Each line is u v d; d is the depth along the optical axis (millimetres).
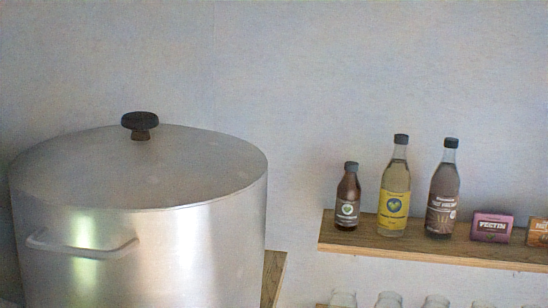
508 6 1248
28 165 518
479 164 1372
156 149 535
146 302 481
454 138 1266
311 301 1565
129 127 539
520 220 1400
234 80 1401
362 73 1347
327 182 1448
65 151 527
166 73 1053
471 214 1415
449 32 1286
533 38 1261
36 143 631
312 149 1426
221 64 1393
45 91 639
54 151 533
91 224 455
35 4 600
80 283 476
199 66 1271
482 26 1271
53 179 484
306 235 1504
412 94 1345
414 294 1510
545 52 1266
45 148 552
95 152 523
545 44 1260
